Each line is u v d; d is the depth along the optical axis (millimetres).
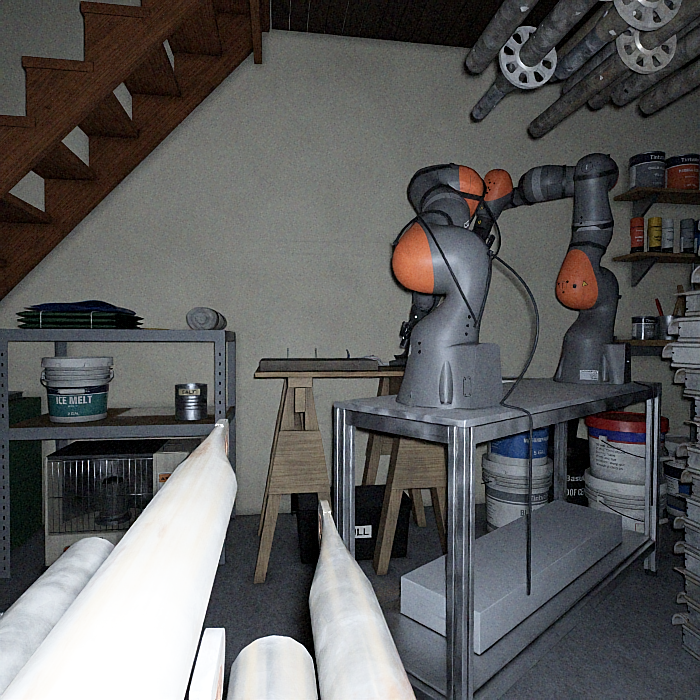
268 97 2476
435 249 1164
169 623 158
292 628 1522
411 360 1217
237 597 1704
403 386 1221
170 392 2437
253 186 2474
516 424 1117
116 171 2322
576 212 1835
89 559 376
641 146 2789
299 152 2505
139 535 211
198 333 1923
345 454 1236
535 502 2164
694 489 1312
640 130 2786
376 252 2575
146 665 136
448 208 1313
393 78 2568
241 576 1855
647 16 812
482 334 2673
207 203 2443
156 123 2344
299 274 2518
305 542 1950
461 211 1328
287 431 1793
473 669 1113
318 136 2517
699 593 1297
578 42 1050
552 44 924
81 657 129
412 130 2590
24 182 2317
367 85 2549
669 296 2837
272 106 2480
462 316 1167
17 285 2323
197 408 2035
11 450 2058
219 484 306
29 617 295
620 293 2790
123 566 182
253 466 2505
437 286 1202
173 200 2419
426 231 1200
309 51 2501
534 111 2689
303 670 257
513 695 1239
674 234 2833
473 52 982
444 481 1887
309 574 1872
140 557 188
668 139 2814
